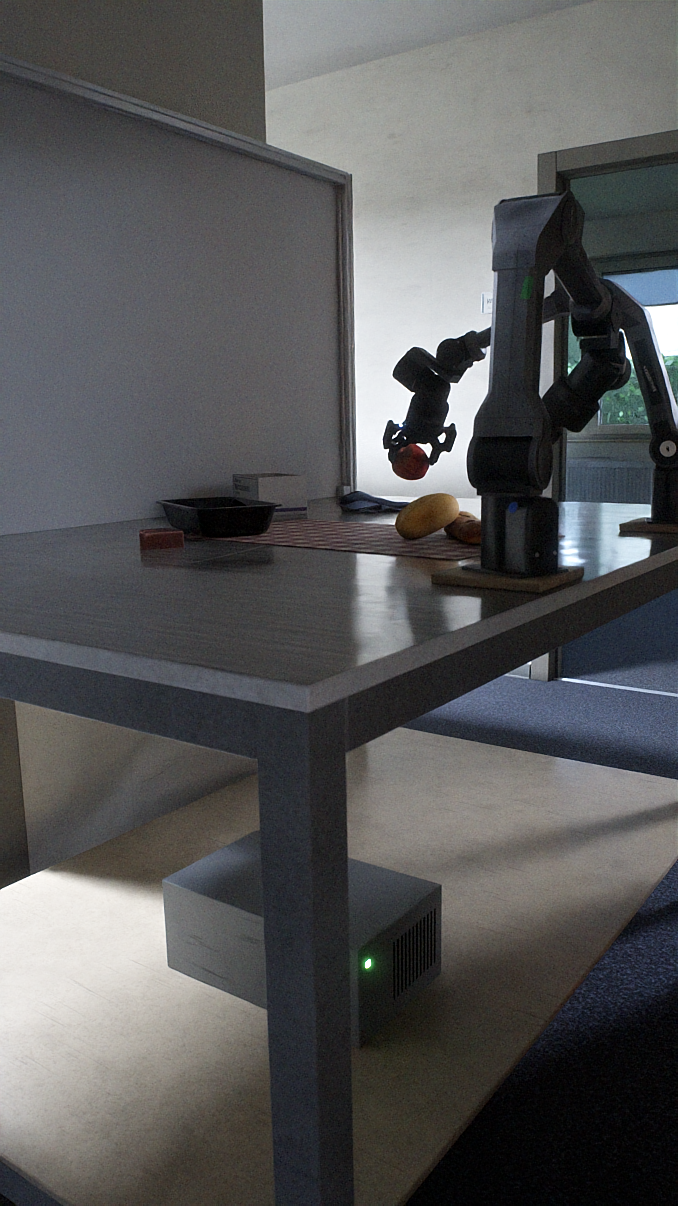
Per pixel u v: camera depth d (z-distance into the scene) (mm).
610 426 7294
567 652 4357
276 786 700
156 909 1593
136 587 1084
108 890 1662
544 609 980
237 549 1415
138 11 1890
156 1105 1118
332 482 2482
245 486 2022
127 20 1870
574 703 3555
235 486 2092
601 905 1576
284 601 977
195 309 2020
